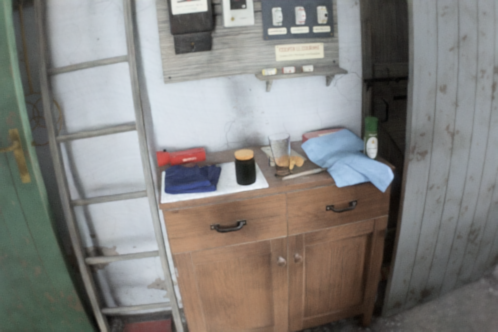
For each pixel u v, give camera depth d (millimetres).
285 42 1498
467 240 1653
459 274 1740
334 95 1640
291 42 1502
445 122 1362
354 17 1527
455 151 1426
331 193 1334
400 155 1847
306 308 1532
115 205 1642
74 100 1441
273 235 1353
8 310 1463
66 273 1411
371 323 1703
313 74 1479
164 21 1382
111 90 1459
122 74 1445
